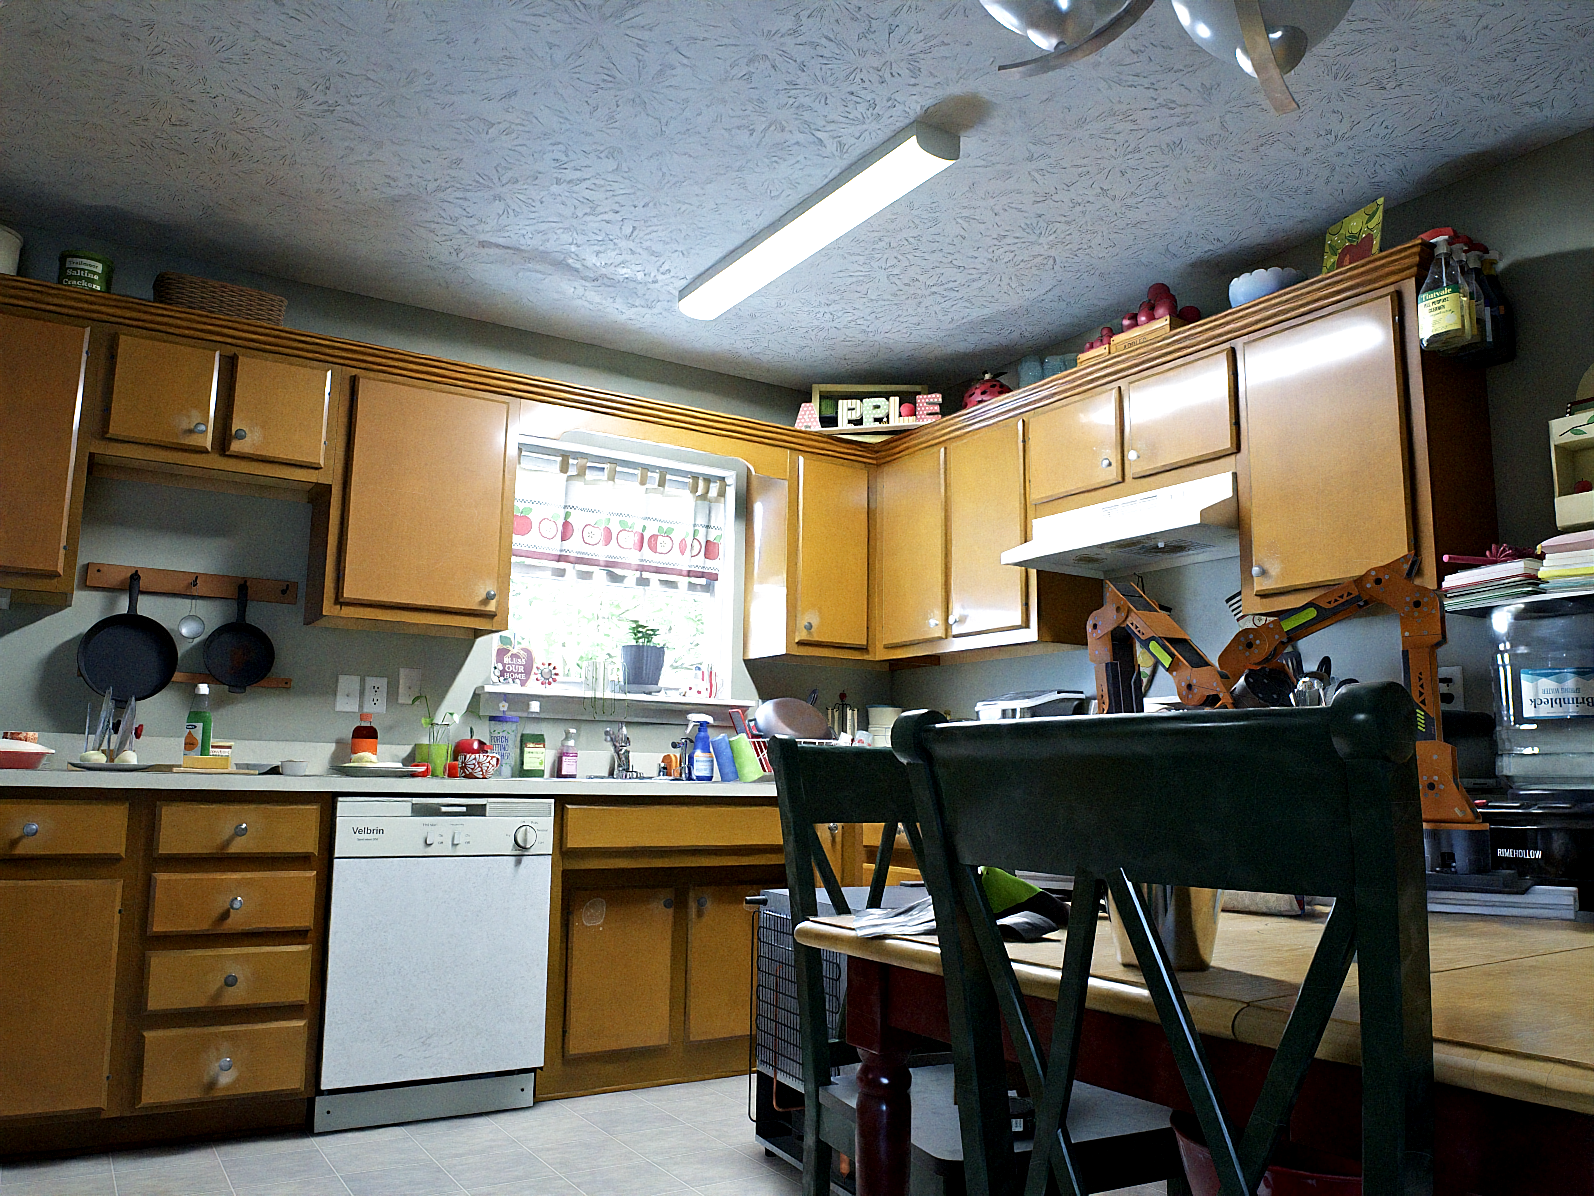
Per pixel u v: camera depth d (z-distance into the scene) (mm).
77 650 3312
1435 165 2924
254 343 3364
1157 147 2886
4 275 3008
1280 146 2863
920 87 2656
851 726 4723
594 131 2862
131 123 2823
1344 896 786
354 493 3466
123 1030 2745
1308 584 2912
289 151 2959
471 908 3198
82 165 3022
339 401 3491
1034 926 1284
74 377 3099
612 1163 2825
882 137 2871
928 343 4238
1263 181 3035
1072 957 960
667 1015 3577
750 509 4538
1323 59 2505
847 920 1448
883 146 2896
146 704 3392
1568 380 2725
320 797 3048
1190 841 863
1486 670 2832
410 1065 3064
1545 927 1414
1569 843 2293
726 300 3691
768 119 2800
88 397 3130
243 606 3522
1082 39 1454
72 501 3083
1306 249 3367
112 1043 2729
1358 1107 888
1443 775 1642
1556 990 974
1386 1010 758
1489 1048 767
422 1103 3134
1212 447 3195
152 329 3227
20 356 3035
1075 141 2869
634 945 3546
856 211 3093
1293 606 2962
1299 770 800
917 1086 1807
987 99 2698
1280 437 3015
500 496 3708
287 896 2959
